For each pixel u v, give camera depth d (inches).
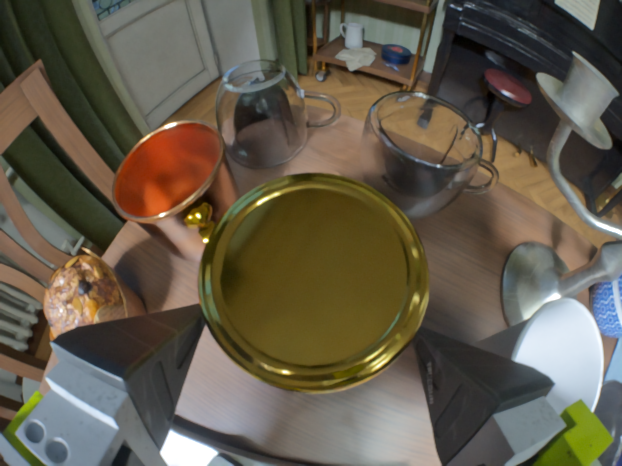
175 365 2.48
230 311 3.28
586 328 3.11
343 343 3.06
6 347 6.45
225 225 3.86
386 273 3.47
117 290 5.96
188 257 7.54
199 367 6.94
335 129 11.53
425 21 36.35
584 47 20.39
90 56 18.64
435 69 41.03
